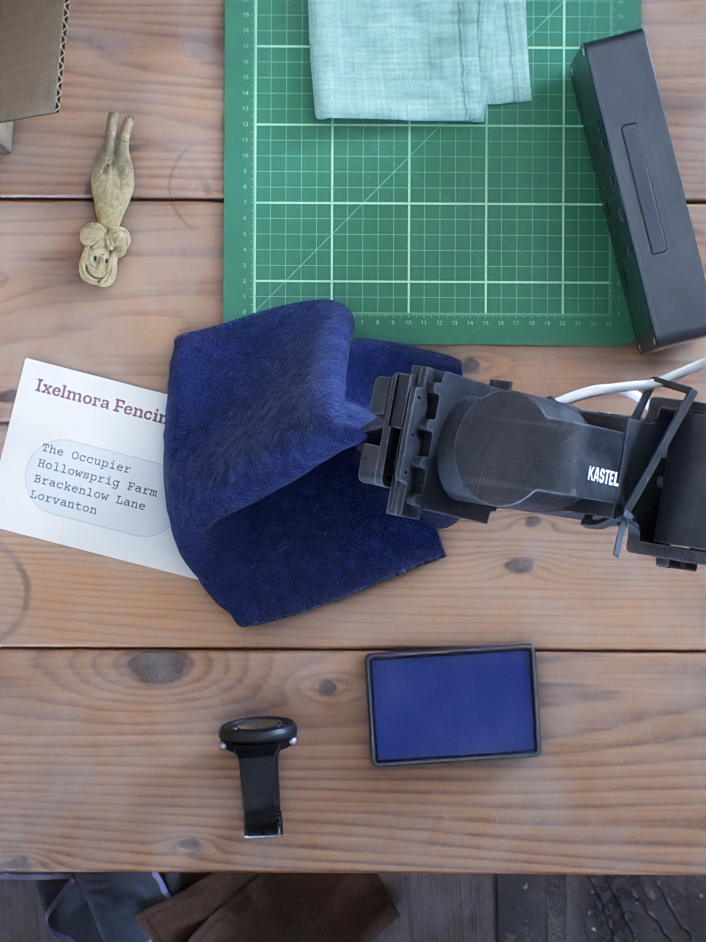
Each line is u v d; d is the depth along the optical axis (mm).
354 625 1403
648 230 1314
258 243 1400
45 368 1401
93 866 1403
